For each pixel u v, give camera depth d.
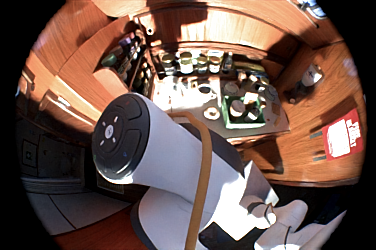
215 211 0.077
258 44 0.375
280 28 0.200
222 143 0.101
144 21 0.256
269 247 0.087
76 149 1.280
